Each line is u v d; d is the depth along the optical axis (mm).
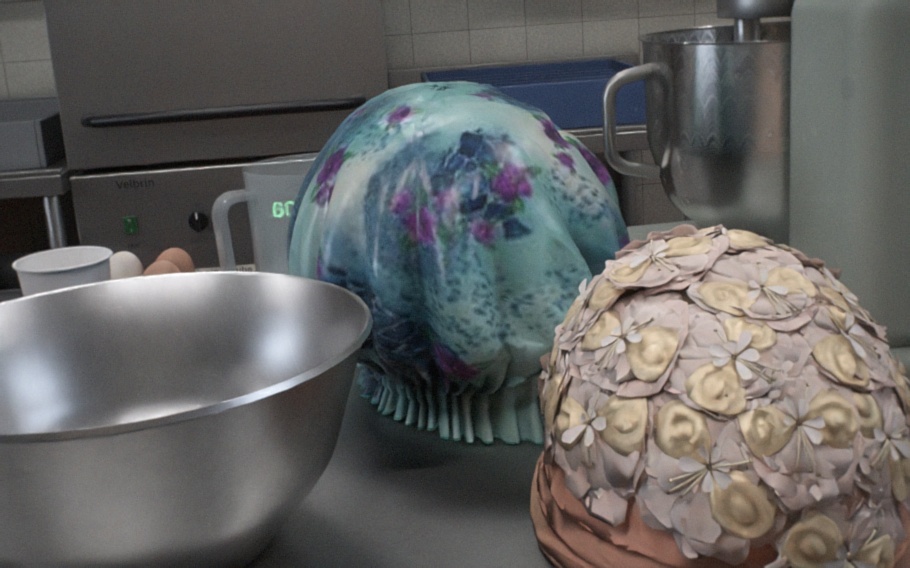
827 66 737
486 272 704
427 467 717
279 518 576
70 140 2283
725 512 491
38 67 2920
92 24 2229
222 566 574
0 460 489
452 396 753
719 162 921
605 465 526
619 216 769
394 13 2948
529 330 709
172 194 2324
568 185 738
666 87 945
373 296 717
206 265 2367
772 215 927
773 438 491
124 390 719
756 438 489
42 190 2264
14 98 2917
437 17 2958
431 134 731
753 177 913
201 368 725
